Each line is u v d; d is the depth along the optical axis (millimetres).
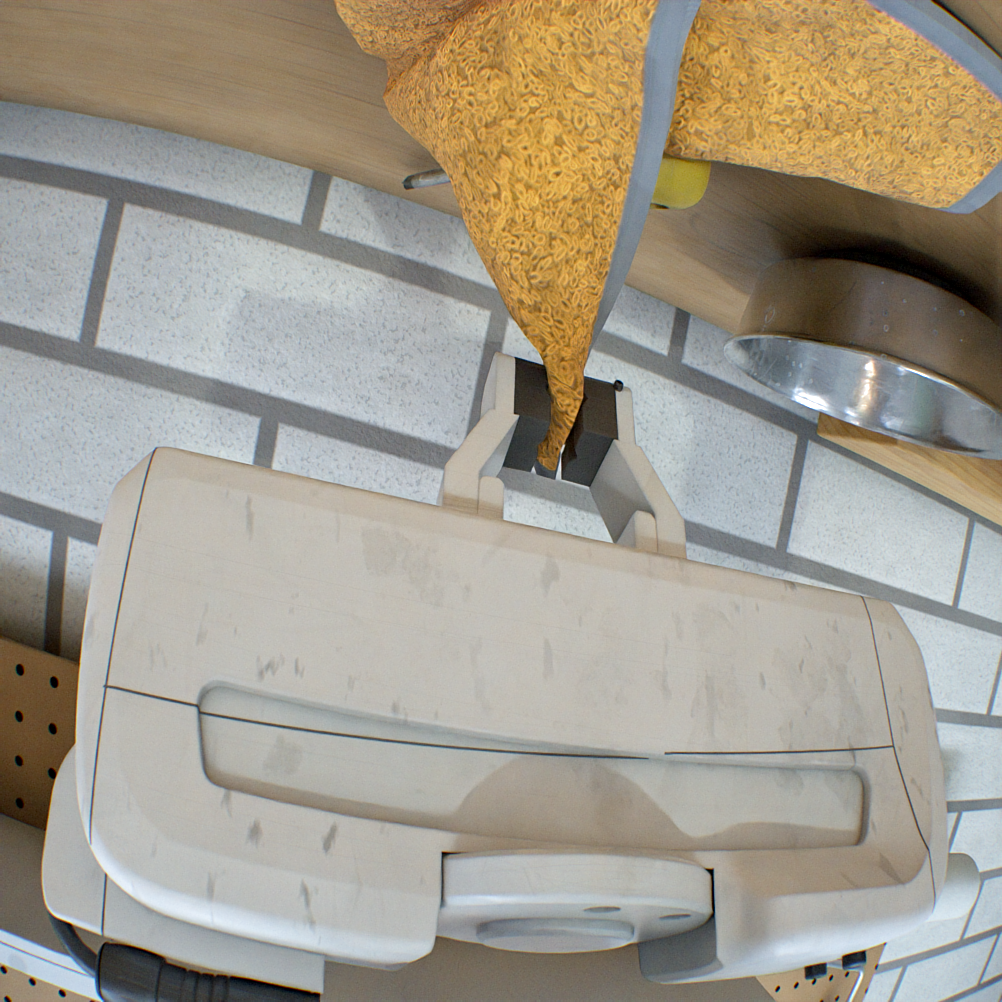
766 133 158
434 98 160
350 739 123
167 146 365
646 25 122
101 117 348
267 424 405
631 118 144
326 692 123
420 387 430
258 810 110
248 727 118
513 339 444
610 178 155
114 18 217
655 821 131
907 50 121
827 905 118
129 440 381
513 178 155
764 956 116
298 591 129
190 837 104
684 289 419
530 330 171
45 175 342
